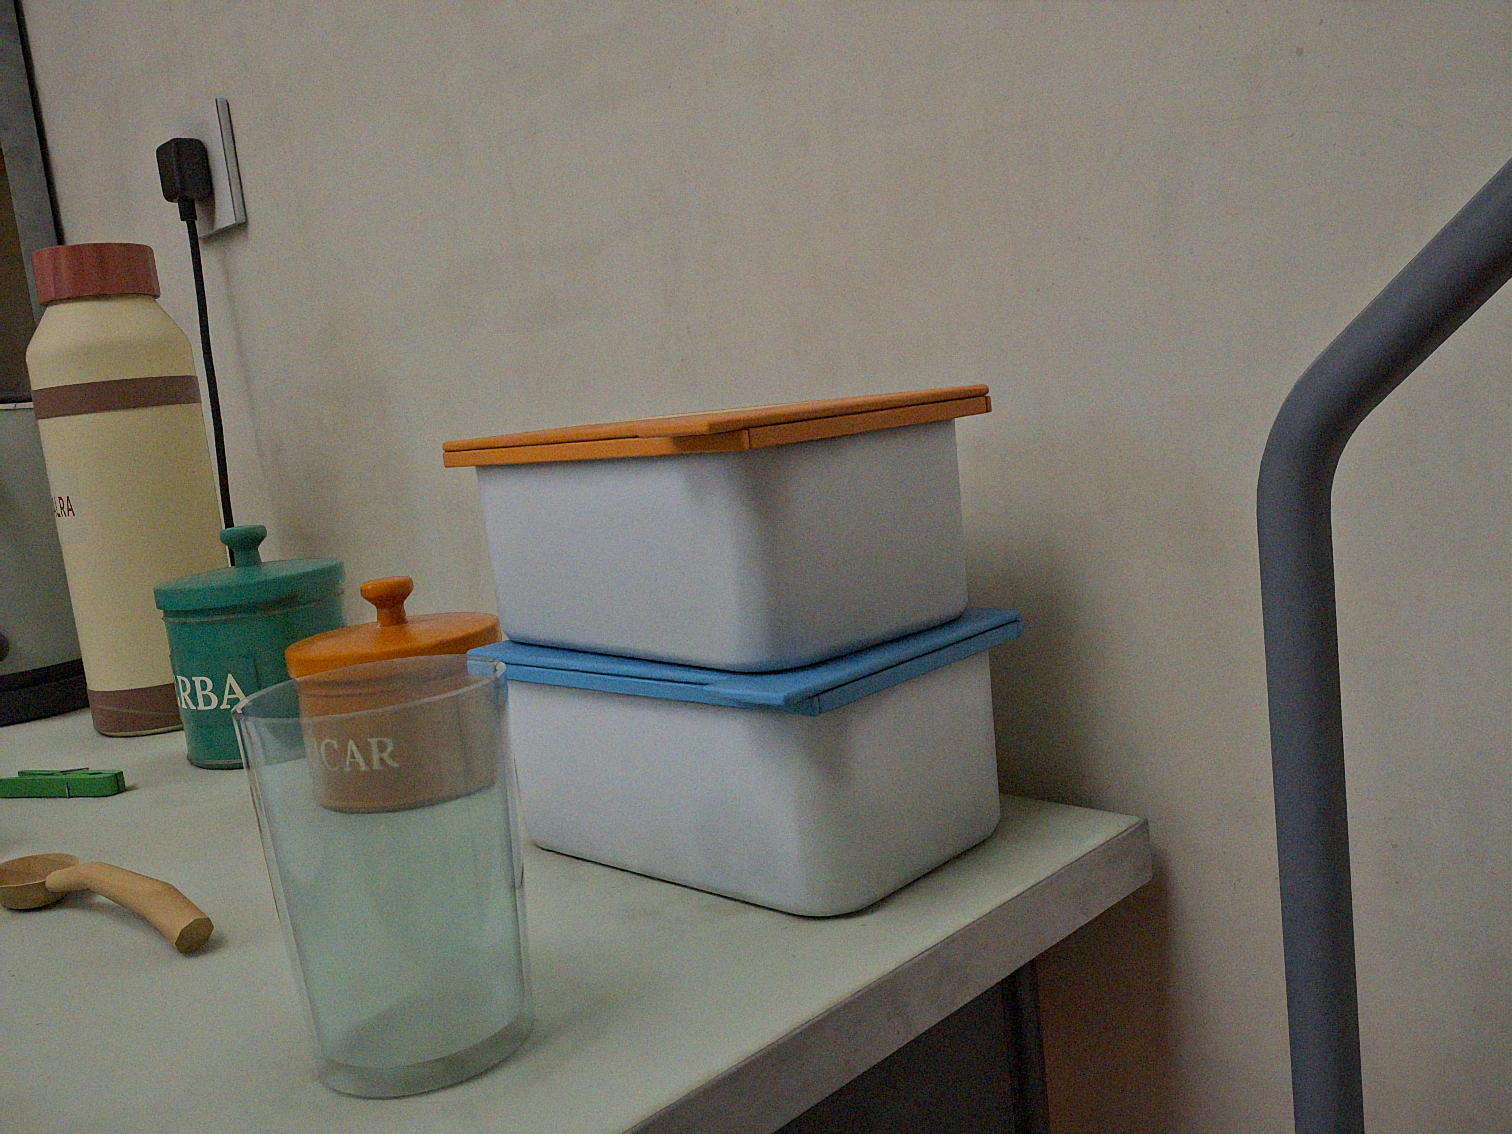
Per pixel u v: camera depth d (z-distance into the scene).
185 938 0.437
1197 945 0.479
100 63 1.044
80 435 0.767
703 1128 0.322
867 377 0.542
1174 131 0.431
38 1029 0.396
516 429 0.727
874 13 0.508
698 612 0.410
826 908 0.407
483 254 0.720
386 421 0.826
